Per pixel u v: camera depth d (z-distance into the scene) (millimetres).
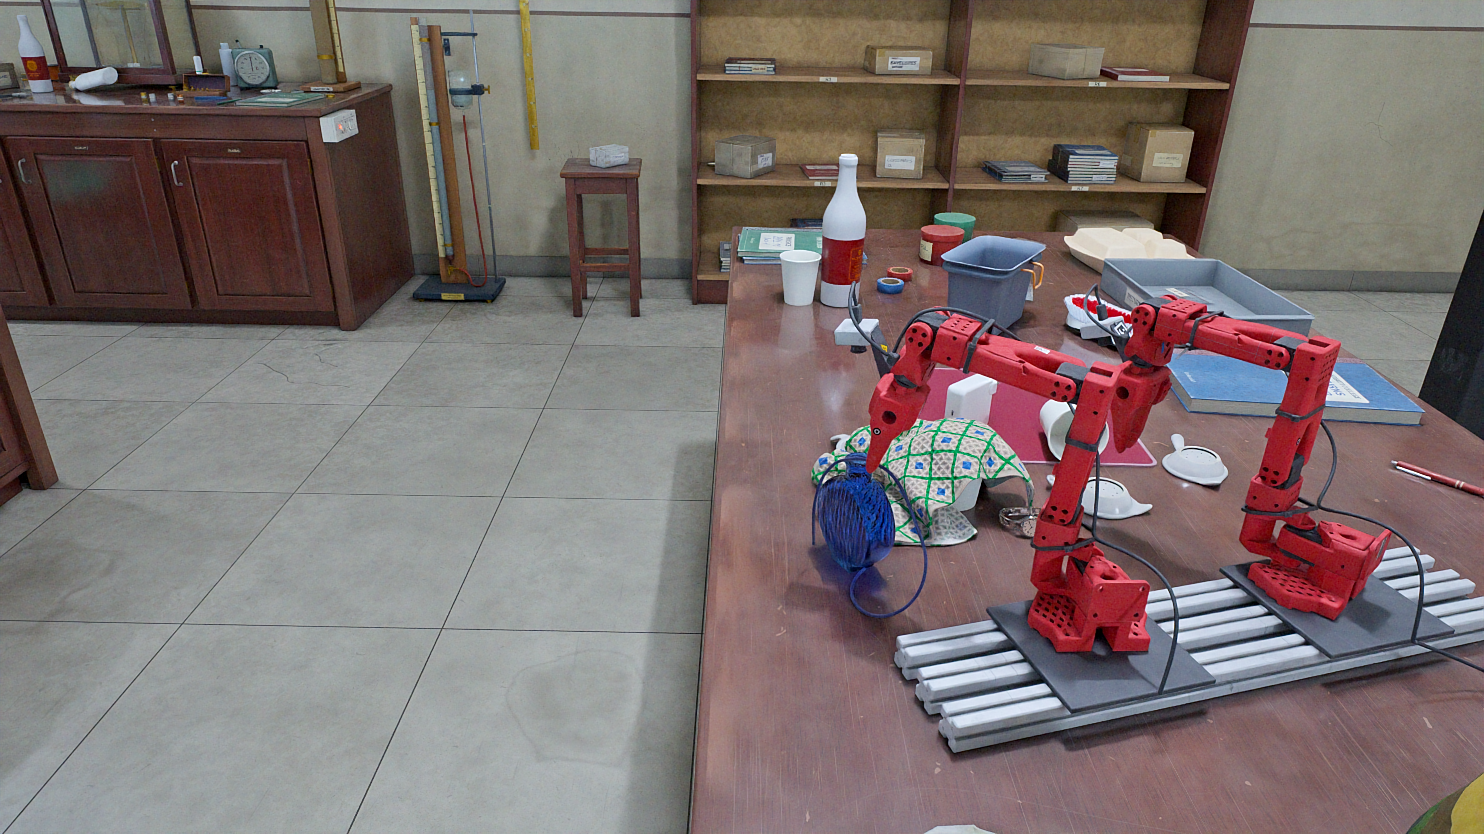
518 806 1757
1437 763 814
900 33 4153
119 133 3613
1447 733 846
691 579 2406
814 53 4192
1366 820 759
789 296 1860
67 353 3678
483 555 2487
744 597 1010
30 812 1728
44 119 3594
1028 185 4061
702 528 2621
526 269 4634
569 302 4309
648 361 3696
